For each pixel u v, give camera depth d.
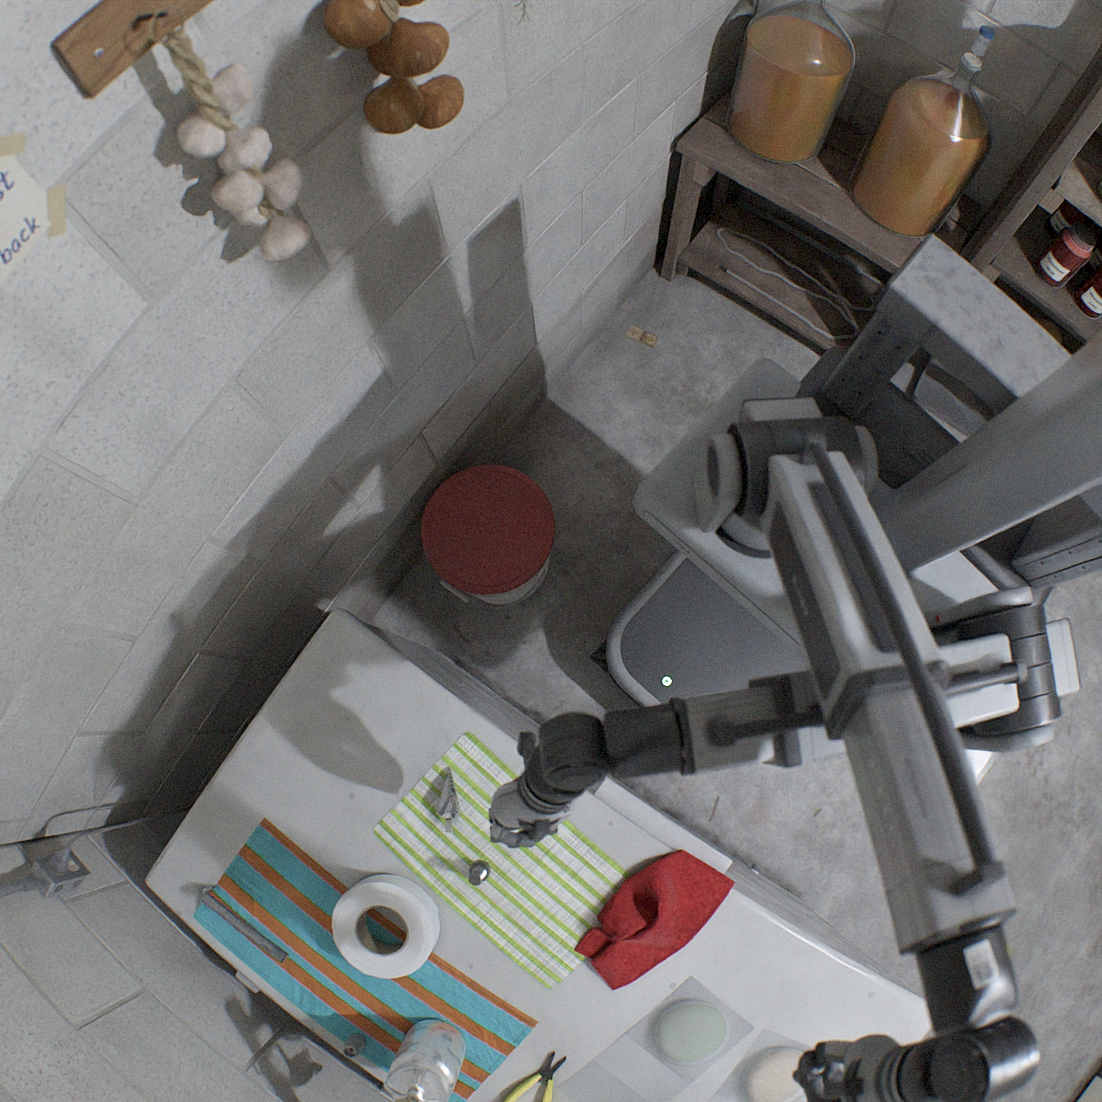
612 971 0.910
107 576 0.825
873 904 1.689
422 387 1.344
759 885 1.330
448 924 0.948
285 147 0.659
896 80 1.378
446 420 1.547
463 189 1.016
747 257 2.056
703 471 0.771
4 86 0.334
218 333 0.765
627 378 2.088
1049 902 1.644
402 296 1.076
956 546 0.678
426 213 0.979
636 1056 0.885
